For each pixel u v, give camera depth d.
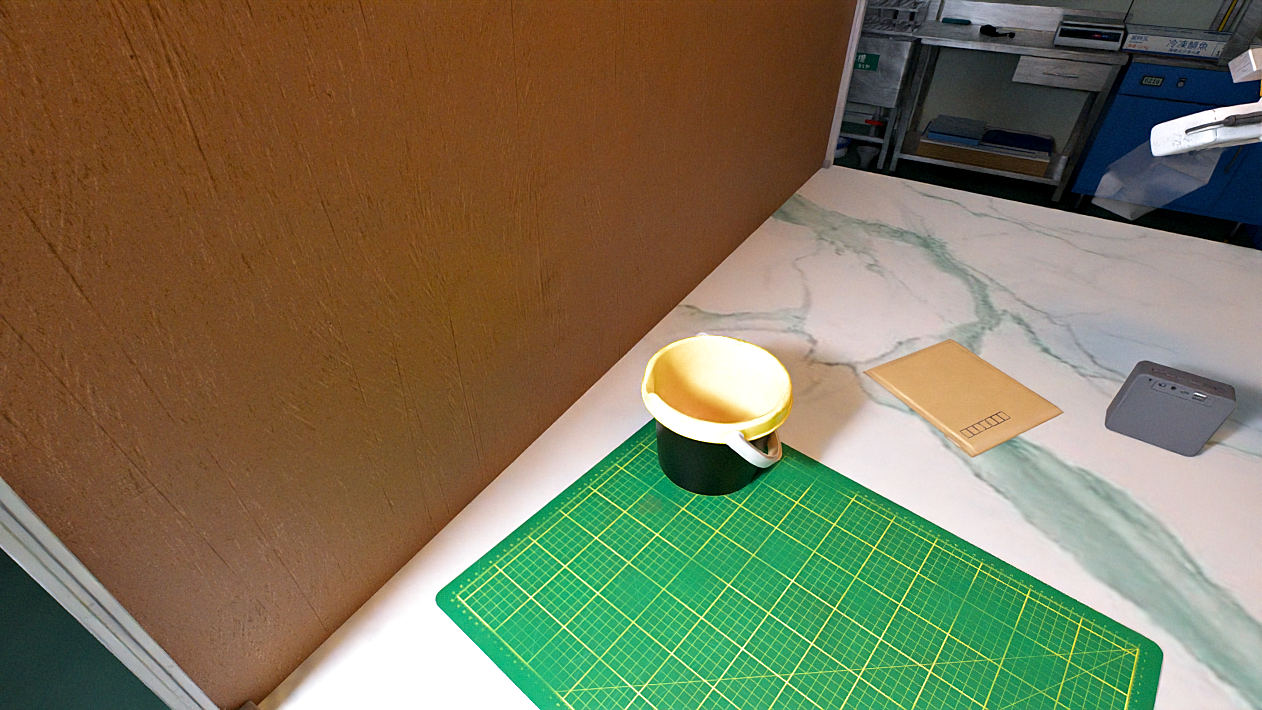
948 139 3.789
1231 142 0.699
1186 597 0.662
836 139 1.627
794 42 1.176
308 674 0.586
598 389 0.923
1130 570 0.688
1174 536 0.725
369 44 0.443
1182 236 1.360
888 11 4.012
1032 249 1.302
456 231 0.579
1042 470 0.805
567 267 0.762
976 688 0.581
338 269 0.484
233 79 0.376
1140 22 3.500
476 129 0.558
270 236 0.428
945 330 1.058
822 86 1.427
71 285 0.341
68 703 1.395
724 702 0.568
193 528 0.452
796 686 0.581
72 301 0.344
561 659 0.598
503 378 0.724
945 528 0.730
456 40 0.507
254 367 0.450
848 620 0.634
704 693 0.575
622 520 0.730
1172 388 0.795
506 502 0.752
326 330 0.493
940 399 0.903
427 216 0.543
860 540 0.712
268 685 0.567
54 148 0.316
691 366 0.804
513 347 0.720
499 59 0.554
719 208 1.130
